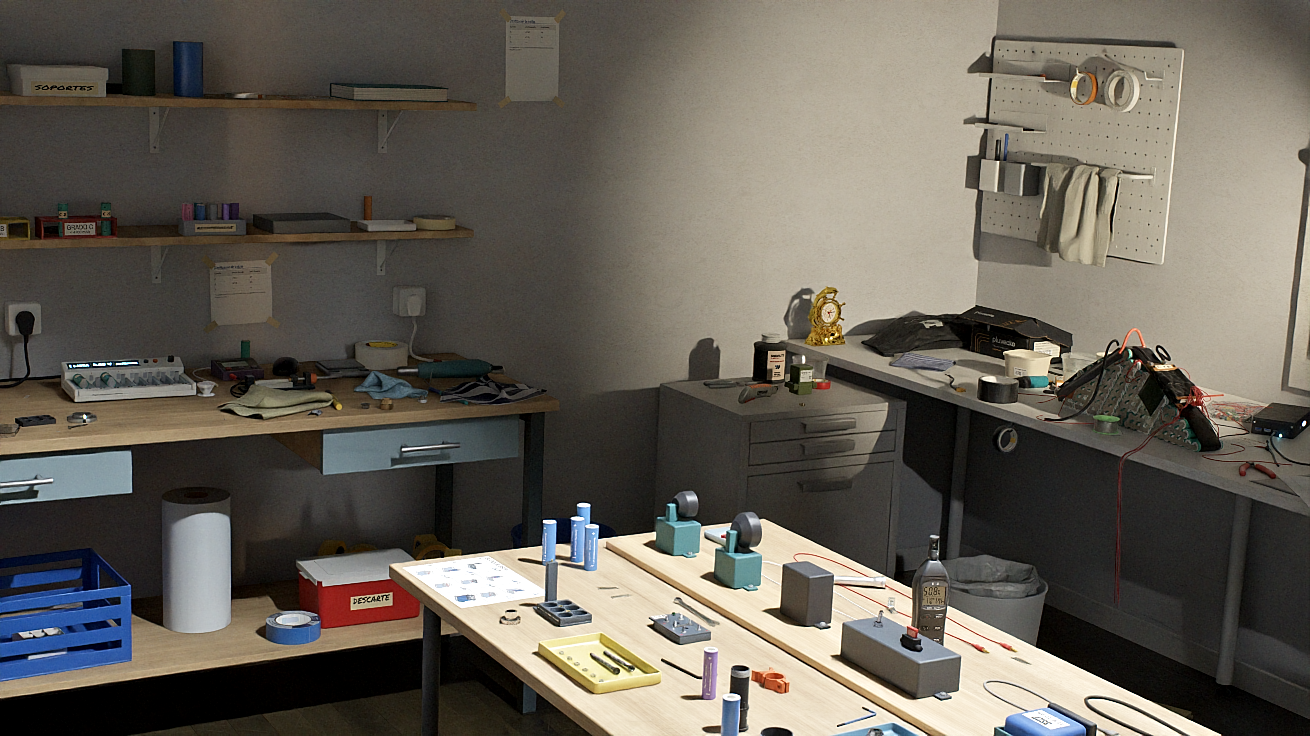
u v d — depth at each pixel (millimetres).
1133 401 4021
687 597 2667
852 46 4949
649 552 2843
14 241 3723
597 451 4787
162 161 4067
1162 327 4692
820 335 4935
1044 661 2457
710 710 2232
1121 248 4777
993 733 2165
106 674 3713
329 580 4010
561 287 4639
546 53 4490
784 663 2407
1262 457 3821
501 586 2679
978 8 5142
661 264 4776
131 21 3975
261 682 4294
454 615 2549
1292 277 4313
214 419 3679
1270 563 4425
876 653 2333
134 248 4073
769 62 4825
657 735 2146
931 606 2414
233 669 4370
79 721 4017
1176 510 4688
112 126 3997
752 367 4986
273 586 4321
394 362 4264
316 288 4307
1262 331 4403
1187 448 3867
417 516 4557
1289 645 4389
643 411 4835
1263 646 4460
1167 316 4674
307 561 4134
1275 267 4356
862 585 2759
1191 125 4563
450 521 4542
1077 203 4782
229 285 4193
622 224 4694
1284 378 4352
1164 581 4740
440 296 4473
